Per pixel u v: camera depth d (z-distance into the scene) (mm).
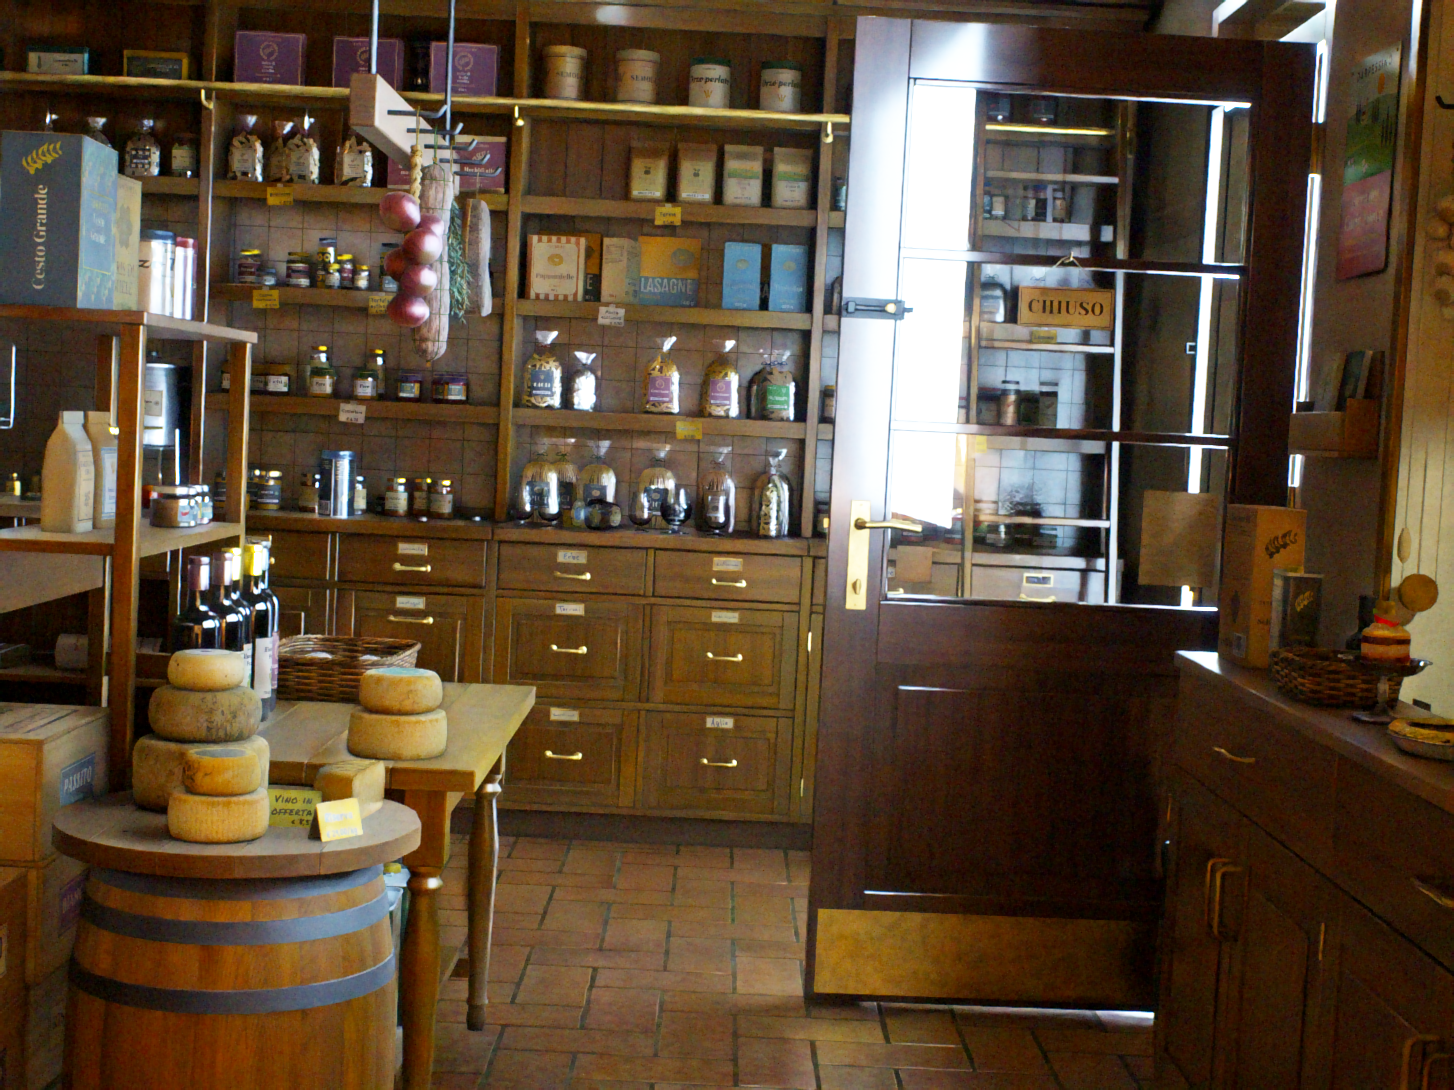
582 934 4873
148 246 3786
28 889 2990
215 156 6017
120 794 2953
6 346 6263
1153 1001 3974
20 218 3321
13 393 5911
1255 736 3154
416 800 3182
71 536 3474
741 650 5878
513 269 5991
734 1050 4038
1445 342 3658
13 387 5909
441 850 3187
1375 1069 2531
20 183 3318
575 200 5992
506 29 6214
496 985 4404
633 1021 4192
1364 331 3909
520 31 5950
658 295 6195
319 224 6246
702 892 5369
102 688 4098
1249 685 3205
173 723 2837
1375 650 2823
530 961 4610
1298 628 3267
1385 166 3814
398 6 5955
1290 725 2925
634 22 5962
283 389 6063
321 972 2698
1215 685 3371
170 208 6240
